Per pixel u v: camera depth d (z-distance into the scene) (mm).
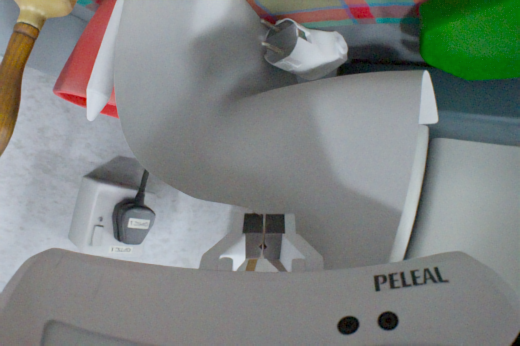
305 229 158
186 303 101
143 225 363
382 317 76
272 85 292
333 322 82
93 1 293
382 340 69
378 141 146
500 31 108
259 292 102
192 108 225
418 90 142
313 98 189
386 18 184
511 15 97
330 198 155
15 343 77
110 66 166
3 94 161
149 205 395
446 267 84
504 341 60
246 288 104
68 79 226
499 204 180
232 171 198
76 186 374
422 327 68
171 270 117
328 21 218
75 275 116
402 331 69
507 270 167
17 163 324
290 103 199
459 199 206
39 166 342
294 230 140
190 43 179
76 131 371
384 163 139
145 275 115
